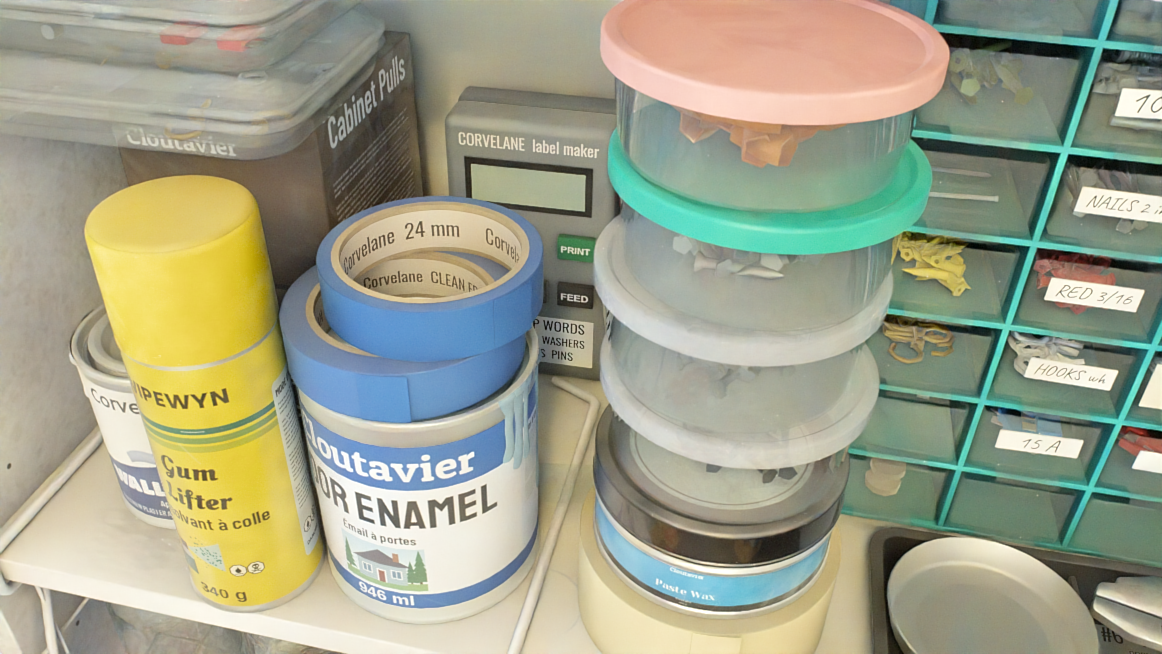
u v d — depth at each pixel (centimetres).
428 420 40.4
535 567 49.3
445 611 46.1
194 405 39.2
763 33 32.2
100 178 54.5
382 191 54.6
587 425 57.3
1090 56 37.0
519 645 44.9
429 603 45.6
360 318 38.1
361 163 51.2
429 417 39.5
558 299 57.6
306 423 42.7
